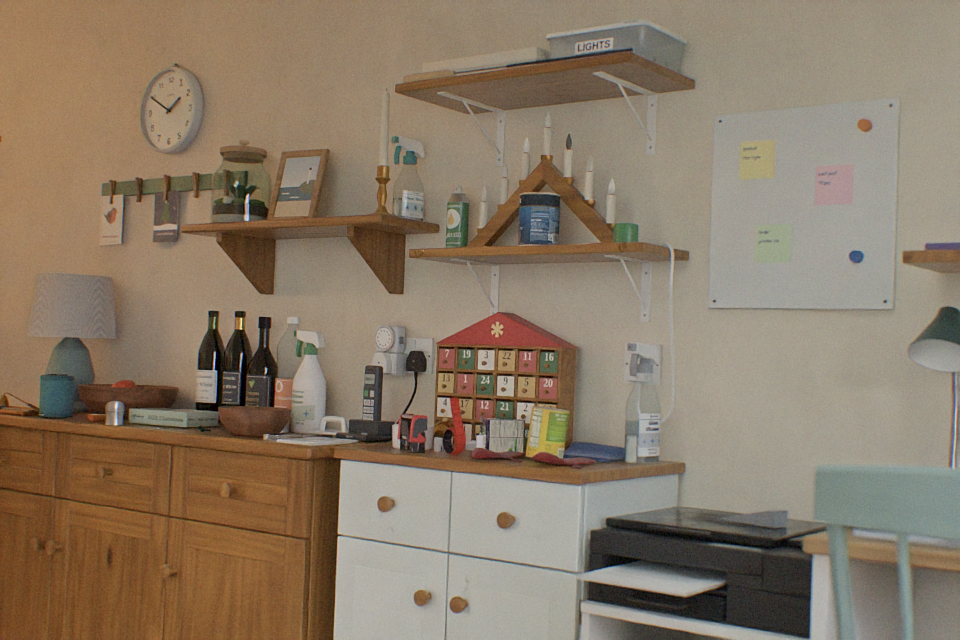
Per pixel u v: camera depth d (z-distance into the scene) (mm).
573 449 2608
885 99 2312
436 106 2987
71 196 3868
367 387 2848
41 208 3963
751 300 2457
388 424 2818
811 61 2416
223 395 3219
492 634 2329
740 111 2502
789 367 2415
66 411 3226
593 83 2547
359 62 3147
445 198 2957
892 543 1806
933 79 2272
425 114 3007
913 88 2293
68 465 3123
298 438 2719
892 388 2292
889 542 1815
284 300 3274
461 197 2825
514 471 2302
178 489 2863
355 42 3159
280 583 2655
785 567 1990
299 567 2616
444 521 2413
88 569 3062
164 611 2879
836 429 2353
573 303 2724
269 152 3333
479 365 2745
